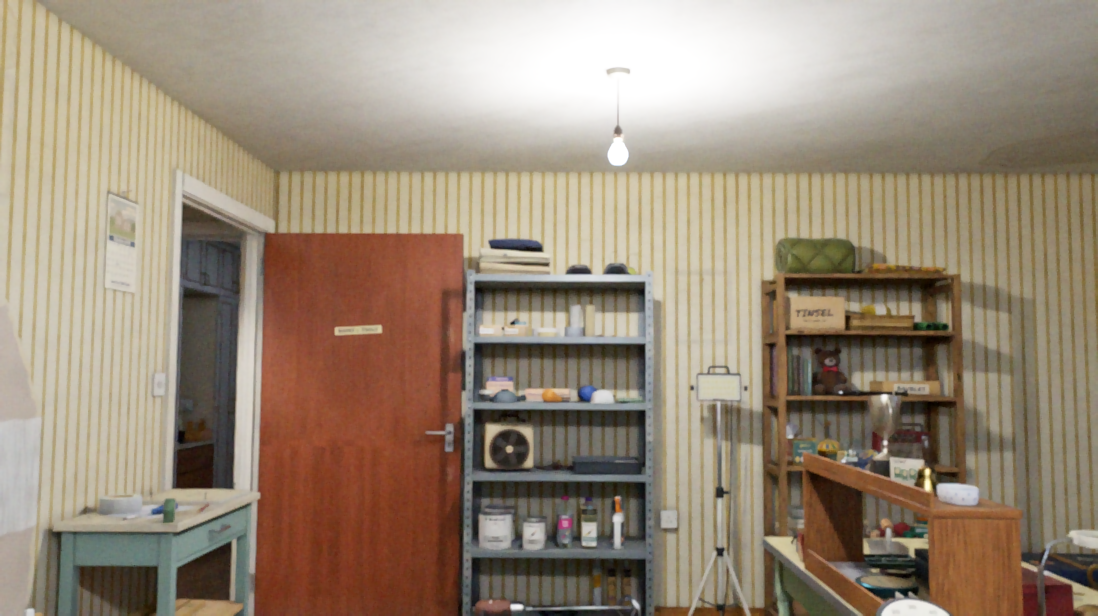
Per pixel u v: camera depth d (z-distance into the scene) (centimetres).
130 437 318.9
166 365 346.9
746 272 470.4
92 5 264.2
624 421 465.6
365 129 394.9
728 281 470.1
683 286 470.2
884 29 278.5
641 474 424.7
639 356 465.7
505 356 468.6
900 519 460.8
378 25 277.3
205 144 383.9
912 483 198.1
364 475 449.3
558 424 465.9
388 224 474.0
